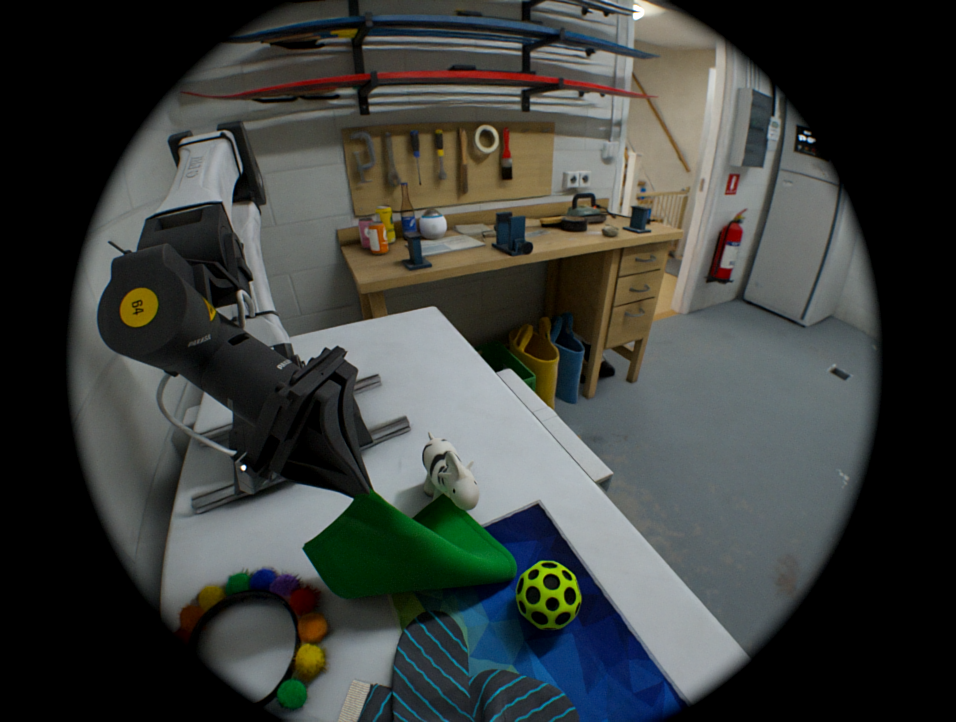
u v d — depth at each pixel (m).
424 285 1.743
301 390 0.227
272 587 0.343
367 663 0.302
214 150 0.337
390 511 0.302
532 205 1.749
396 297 1.713
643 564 0.375
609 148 1.744
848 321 2.591
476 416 0.596
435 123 1.391
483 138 1.499
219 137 0.350
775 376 2.032
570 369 1.812
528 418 0.587
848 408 1.732
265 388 0.245
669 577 0.359
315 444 0.275
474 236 1.519
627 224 1.657
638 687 0.272
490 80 1.221
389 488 0.479
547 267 2.000
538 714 0.261
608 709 0.259
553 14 1.340
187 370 0.239
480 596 0.356
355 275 1.142
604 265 1.558
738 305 2.909
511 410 0.606
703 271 2.633
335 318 1.638
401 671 0.289
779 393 1.894
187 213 0.269
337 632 0.326
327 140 1.276
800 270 2.434
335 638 0.321
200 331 0.204
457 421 0.587
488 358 2.003
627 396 1.943
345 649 0.312
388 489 0.477
